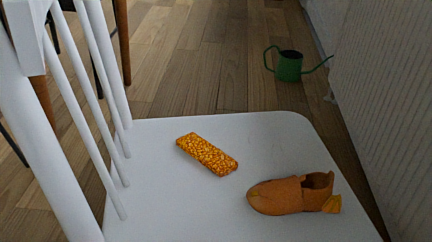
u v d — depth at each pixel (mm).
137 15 2501
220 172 595
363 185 1252
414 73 882
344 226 537
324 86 1826
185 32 2301
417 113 844
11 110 264
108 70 623
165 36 2226
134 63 1901
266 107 1628
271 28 2458
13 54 250
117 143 661
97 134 1389
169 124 720
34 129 279
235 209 551
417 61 867
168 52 2039
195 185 587
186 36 2248
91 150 426
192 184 588
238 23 2498
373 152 1073
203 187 584
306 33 2423
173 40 2183
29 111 271
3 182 1156
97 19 574
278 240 509
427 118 803
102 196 1135
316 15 2441
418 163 827
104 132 506
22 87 260
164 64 1913
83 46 2032
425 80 824
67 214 338
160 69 1864
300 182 551
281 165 640
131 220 521
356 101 1246
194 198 564
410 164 853
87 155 1287
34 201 1101
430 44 818
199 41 2196
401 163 895
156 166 618
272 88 1775
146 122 721
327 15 2217
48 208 1082
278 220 538
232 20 2540
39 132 283
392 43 1014
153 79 1773
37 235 1003
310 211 553
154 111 1544
